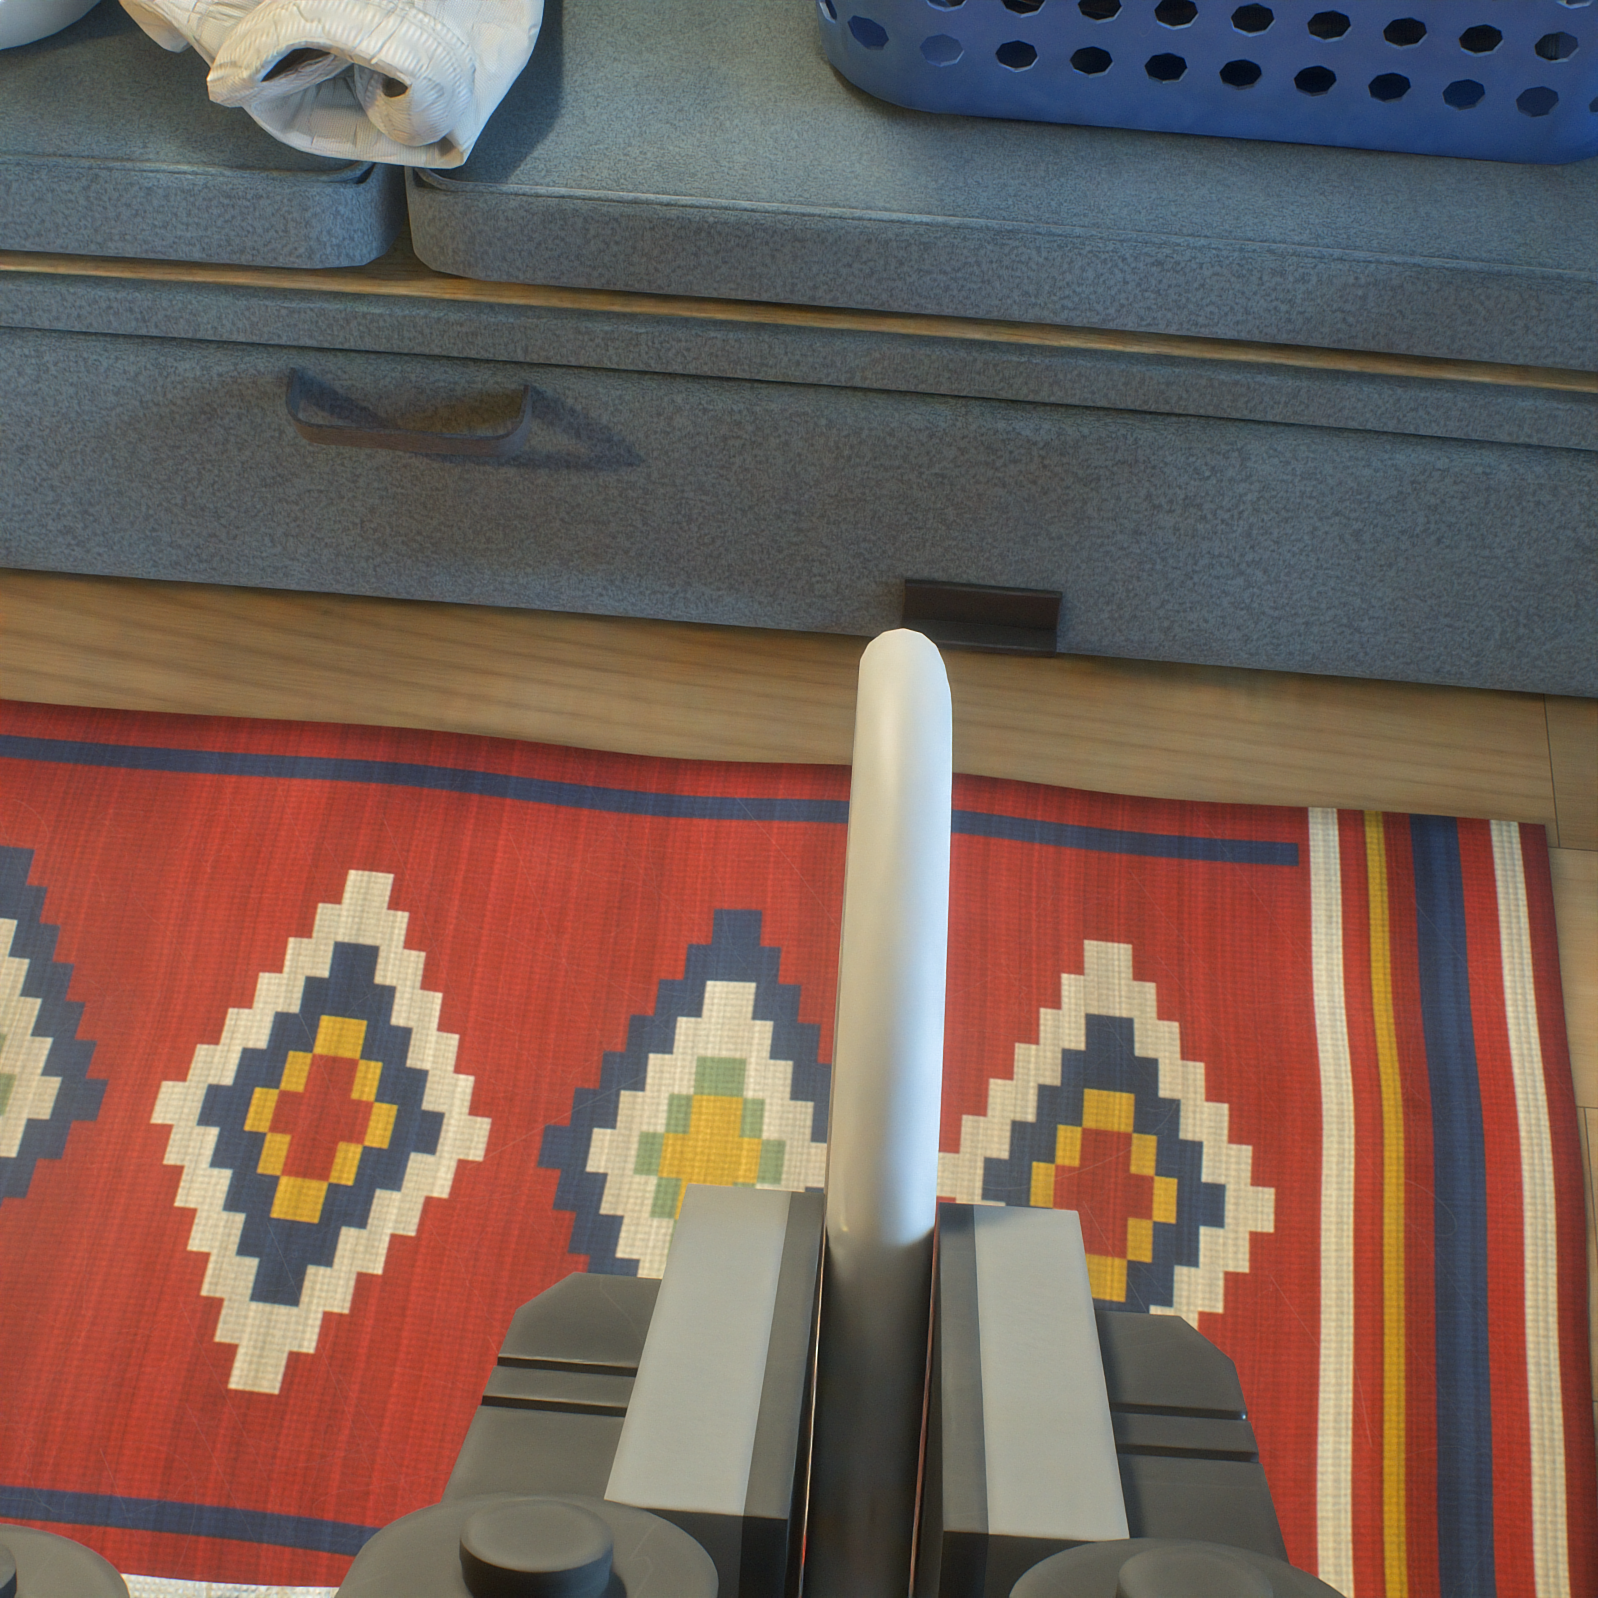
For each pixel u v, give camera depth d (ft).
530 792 5.453
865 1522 0.391
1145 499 5.055
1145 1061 5.107
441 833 5.386
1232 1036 5.145
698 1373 0.334
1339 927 5.302
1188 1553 0.276
